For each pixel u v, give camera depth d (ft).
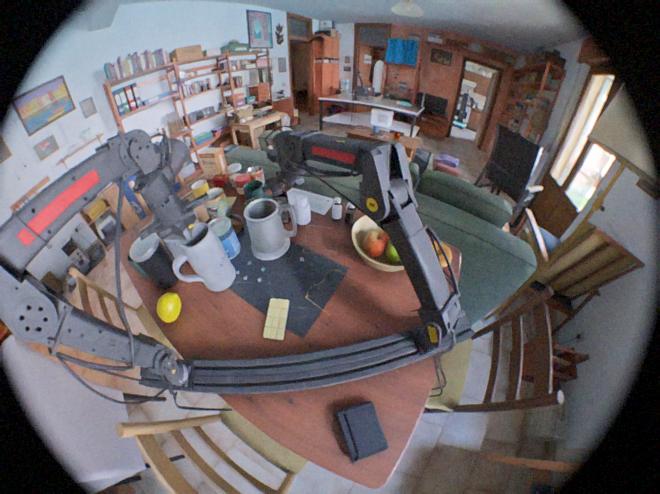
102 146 0.497
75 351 2.699
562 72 3.041
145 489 1.186
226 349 1.476
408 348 1.368
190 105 7.301
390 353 1.354
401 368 1.375
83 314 0.475
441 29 8.054
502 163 4.973
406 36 9.787
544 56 3.257
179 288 1.857
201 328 1.584
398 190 1.036
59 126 2.628
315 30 10.742
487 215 2.481
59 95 2.110
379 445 0.931
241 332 1.593
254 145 9.024
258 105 10.157
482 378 2.949
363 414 1.103
